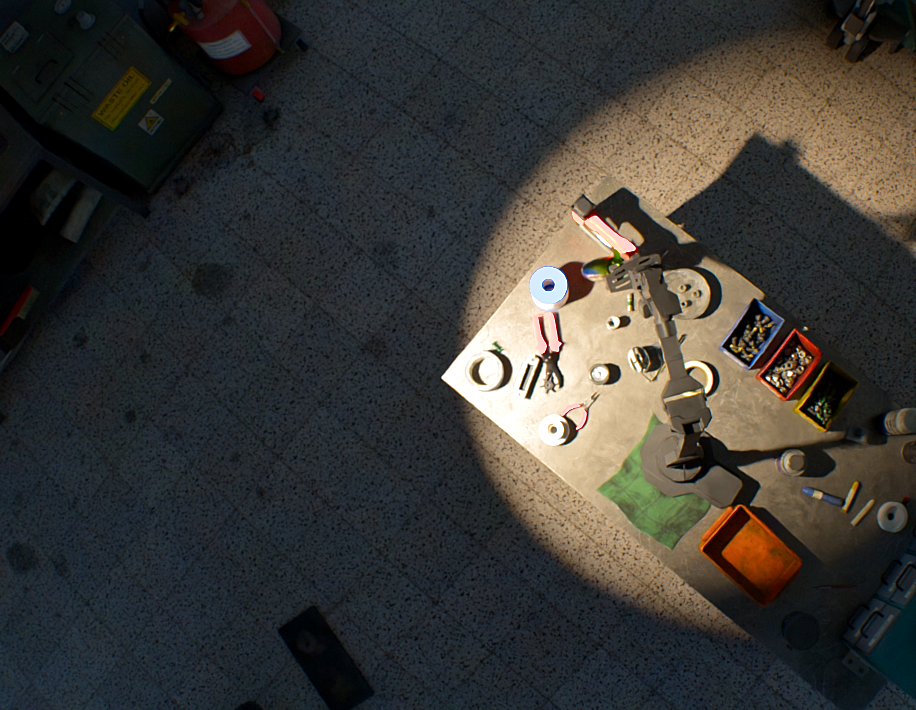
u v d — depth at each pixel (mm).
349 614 2972
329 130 3310
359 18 3378
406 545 2975
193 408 3226
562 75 3158
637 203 2168
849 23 2604
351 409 3098
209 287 3298
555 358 2135
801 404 1951
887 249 2805
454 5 3302
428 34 3300
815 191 2893
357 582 2987
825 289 2831
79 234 3167
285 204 3292
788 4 3028
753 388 2032
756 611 1938
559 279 2071
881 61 2915
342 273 3194
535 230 3075
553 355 2137
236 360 3222
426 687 2874
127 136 3014
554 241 2194
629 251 2007
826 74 2953
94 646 3149
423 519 2979
